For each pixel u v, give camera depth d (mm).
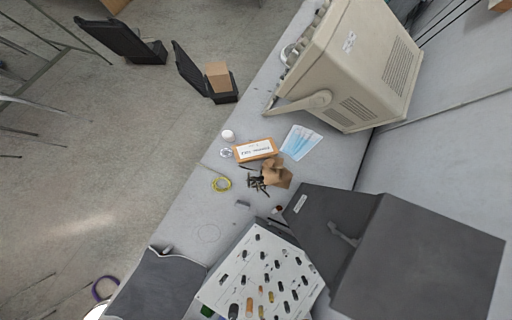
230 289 257
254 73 1349
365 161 402
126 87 1304
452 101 262
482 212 167
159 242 341
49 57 1388
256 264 267
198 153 1148
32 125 1204
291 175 362
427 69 358
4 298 902
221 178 368
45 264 949
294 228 250
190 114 1237
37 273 936
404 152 302
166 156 1141
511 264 136
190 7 1570
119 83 1315
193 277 323
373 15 235
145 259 313
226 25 1504
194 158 1137
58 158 1133
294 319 247
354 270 110
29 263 950
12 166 1115
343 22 204
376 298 106
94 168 1114
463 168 202
